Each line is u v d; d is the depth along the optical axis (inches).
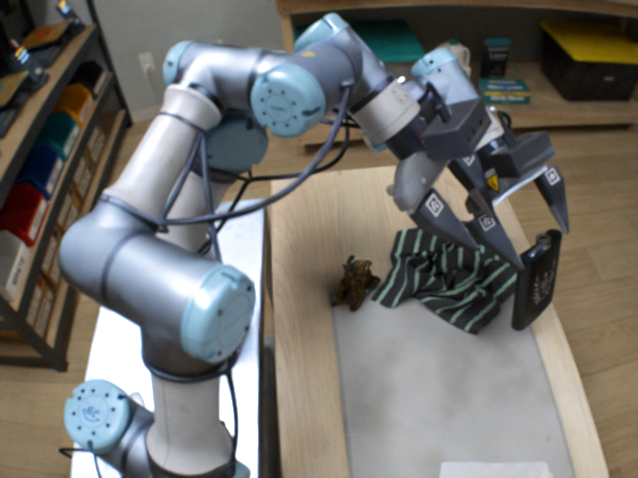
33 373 58.74
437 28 89.67
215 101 16.91
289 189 14.87
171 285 12.78
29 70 60.87
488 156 22.27
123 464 16.96
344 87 16.21
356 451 22.34
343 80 16.36
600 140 86.09
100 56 86.54
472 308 27.38
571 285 63.81
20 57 59.38
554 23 82.70
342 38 17.80
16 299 50.99
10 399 55.54
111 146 87.04
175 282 12.81
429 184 18.92
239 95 16.58
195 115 16.60
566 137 87.03
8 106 56.76
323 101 15.47
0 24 75.21
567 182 78.35
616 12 64.74
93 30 77.88
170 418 14.65
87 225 14.54
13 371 58.81
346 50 17.31
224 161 19.83
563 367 24.37
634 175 78.64
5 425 52.57
